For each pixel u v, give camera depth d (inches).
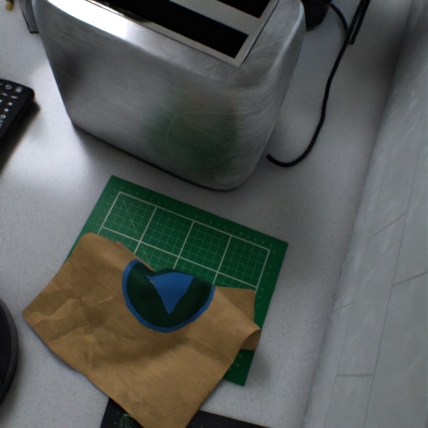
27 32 22.47
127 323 15.96
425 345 9.99
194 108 14.39
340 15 24.99
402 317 11.64
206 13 14.11
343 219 20.05
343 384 13.78
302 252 19.15
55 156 19.72
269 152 21.11
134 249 18.24
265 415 16.27
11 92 19.83
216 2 14.36
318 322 17.95
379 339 12.50
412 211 13.79
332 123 22.27
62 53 15.16
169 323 16.16
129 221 18.72
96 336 16.05
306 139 21.67
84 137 20.30
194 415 15.90
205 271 18.19
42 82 21.30
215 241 18.79
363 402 11.93
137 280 15.49
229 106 13.80
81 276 16.12
